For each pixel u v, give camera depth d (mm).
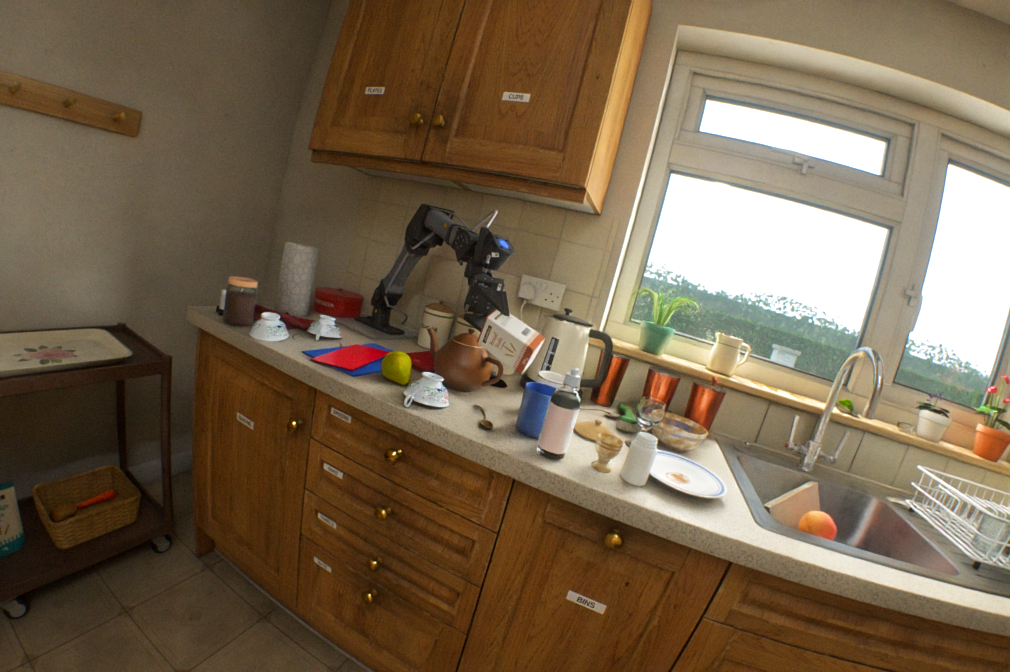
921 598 437
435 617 796
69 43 741
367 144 1096
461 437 687
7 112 663
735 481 769
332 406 848
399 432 782
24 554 727
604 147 965
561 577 685
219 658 850
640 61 1109
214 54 1169
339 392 779
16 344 773
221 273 1512
